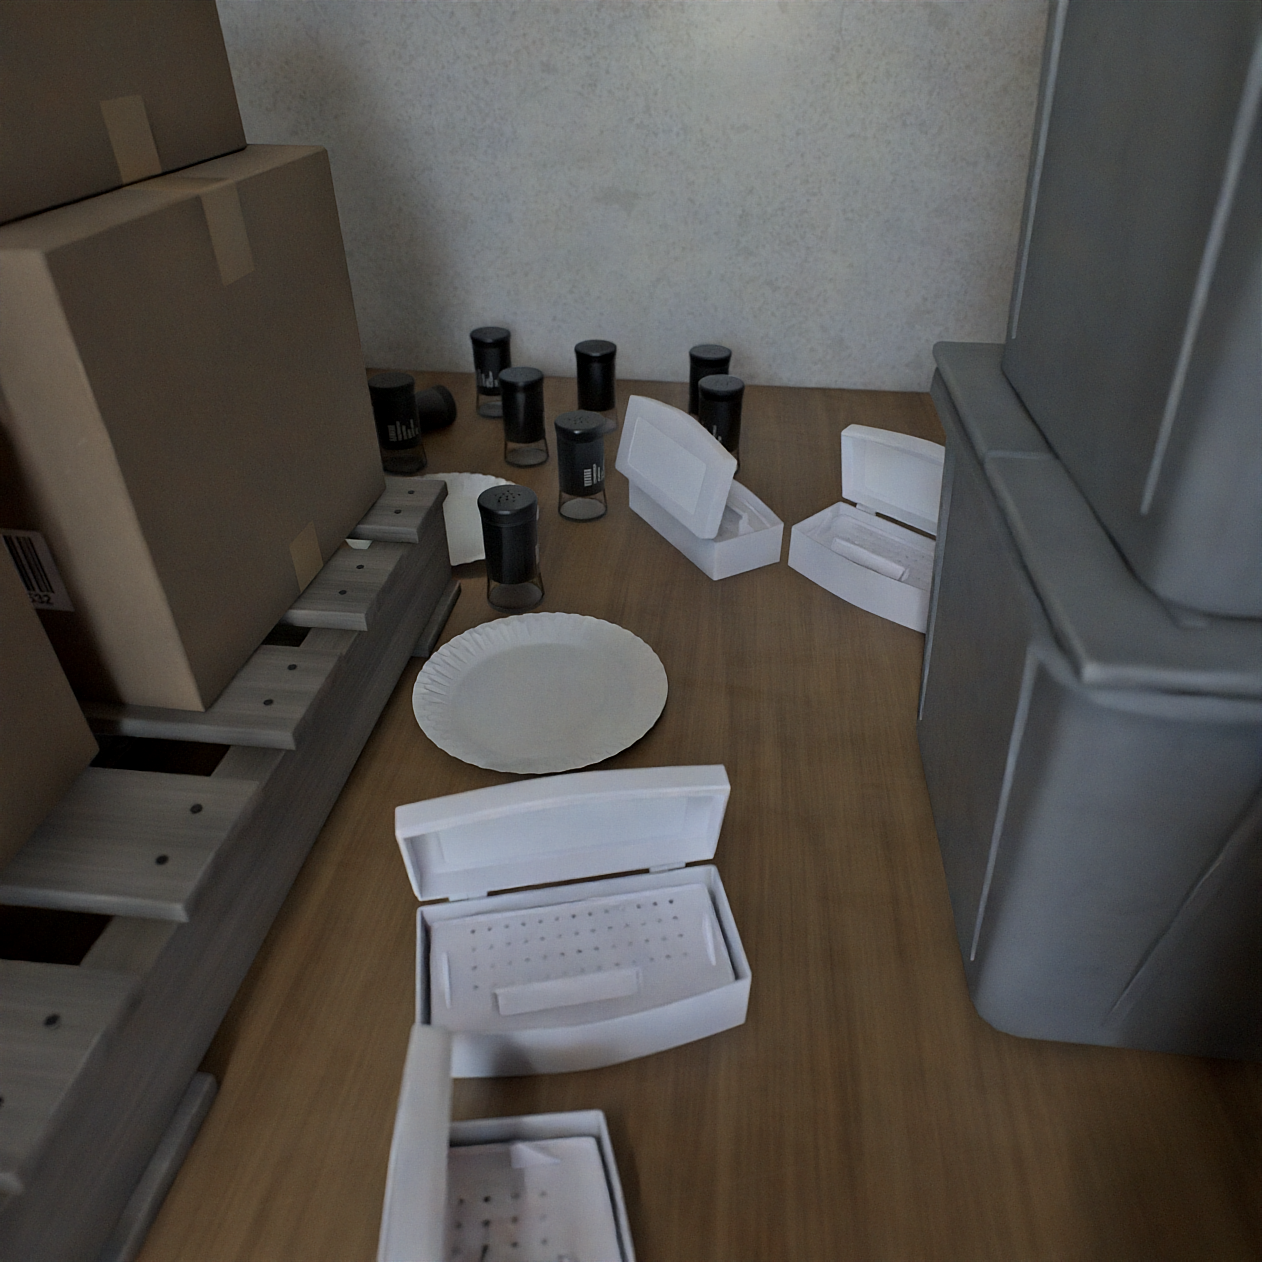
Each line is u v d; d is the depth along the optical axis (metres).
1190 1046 0.554
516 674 0.868
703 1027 0.566
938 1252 0.477
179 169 0.626
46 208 0.514
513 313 1.462
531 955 0.583
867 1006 0.591
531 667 0.877
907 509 1.010
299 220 0.687
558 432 1.055
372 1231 0.484
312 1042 0.570
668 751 0.784
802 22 1.197
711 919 0.605
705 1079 0.551
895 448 0.968
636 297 1.426
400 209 1.389
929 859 0.689
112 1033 0.445
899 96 1.232
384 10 1.241
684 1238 0.482
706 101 1.261
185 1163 0.512
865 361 1.443
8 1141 0.396
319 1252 0.476
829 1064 0.559
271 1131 0.526
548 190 1.350
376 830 0.711
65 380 0.488
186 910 0.503
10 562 0.506
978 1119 0.533
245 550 0.654
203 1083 0.532
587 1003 0.556
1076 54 0.466
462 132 1.318
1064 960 0.511
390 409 1.162
